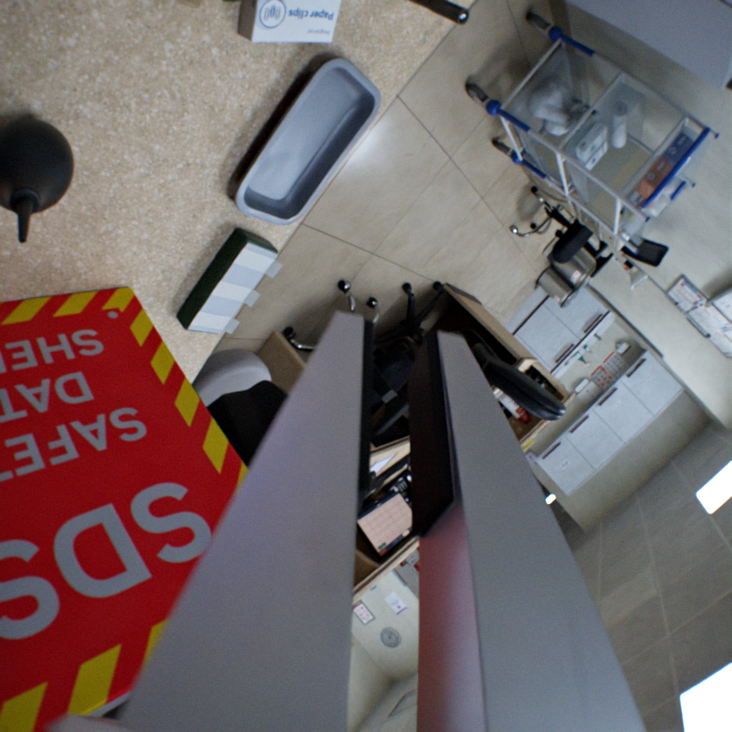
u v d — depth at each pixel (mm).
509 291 4448
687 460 4393
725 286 2618
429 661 51
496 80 1737
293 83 353
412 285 2810
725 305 2864
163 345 376
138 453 294
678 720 1489
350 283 2216
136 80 266
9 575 198
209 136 343
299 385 62
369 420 62
